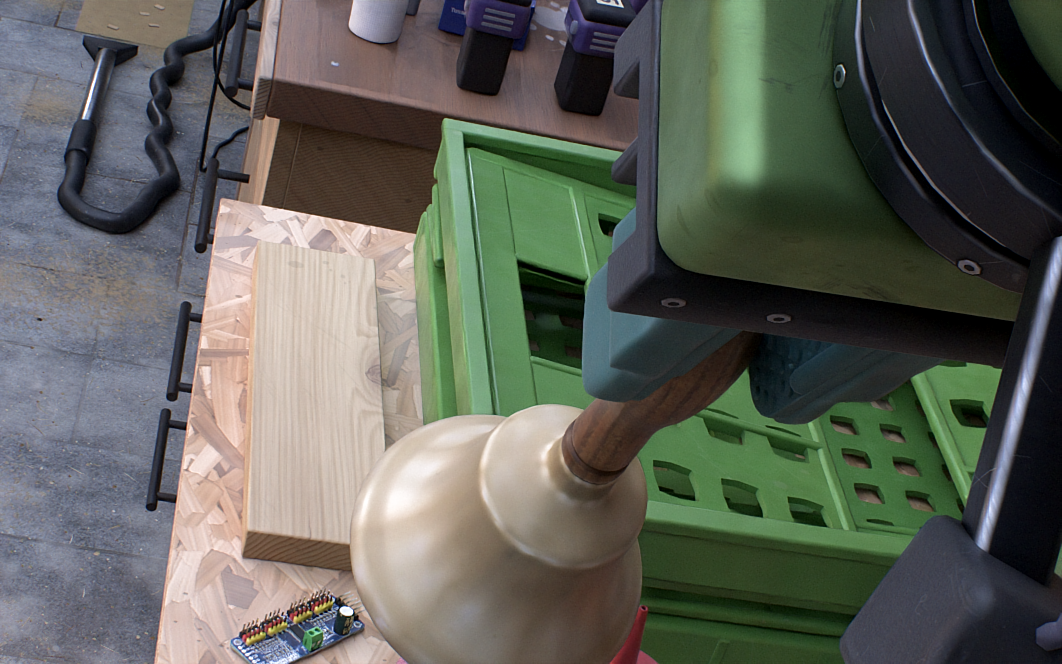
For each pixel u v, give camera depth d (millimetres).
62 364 2531
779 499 911
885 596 233
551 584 451
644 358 344
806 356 364
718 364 376
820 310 287
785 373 373
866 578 858
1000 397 233
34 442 2381
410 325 1072
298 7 1537
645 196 280
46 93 3136
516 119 1470
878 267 266
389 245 1139
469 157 1077
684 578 848
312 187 1501
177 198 2966
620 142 1485
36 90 3136
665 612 867
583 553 444
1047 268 232
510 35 1455
